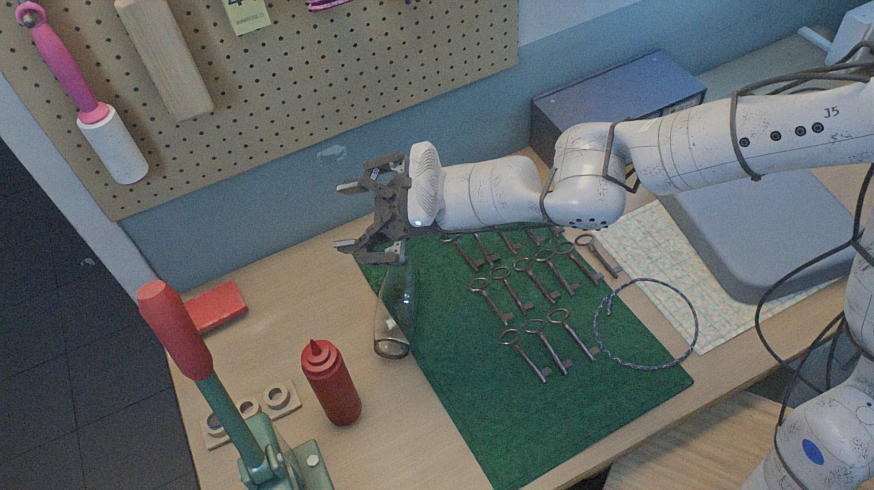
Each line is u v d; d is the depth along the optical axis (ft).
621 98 3.927
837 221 3.467
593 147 2.047
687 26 4.208
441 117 3.791
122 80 2.737
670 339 3.347
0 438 6.525
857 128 1.494
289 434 3.212
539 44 3.739
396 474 3.043
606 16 3.823
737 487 3.102
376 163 2.639
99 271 7.766
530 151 4.275
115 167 2.803
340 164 3.692
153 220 3.378
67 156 2.859
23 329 7.337
